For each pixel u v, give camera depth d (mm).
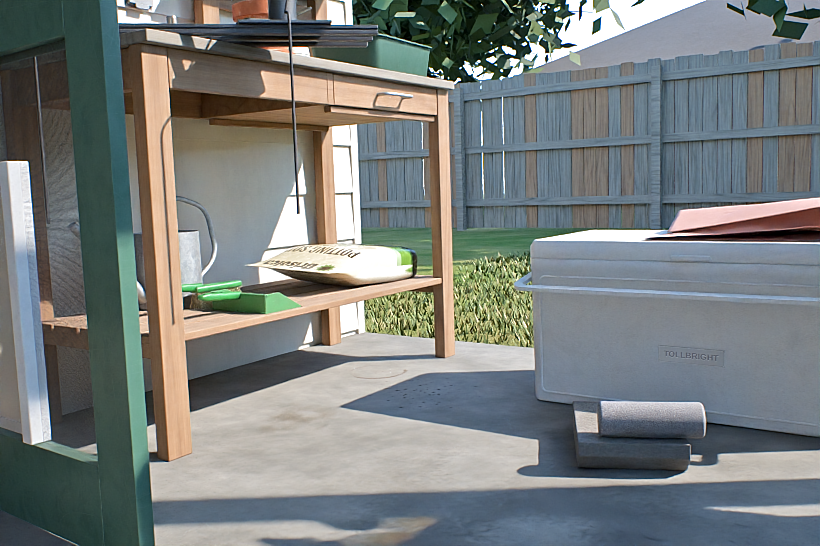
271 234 2708
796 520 1310
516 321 3202
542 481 1518
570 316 1995
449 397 2142
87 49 1110
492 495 1458
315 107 2165
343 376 2422
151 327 1683
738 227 2000
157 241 1655
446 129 2584
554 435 1791
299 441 1809
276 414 2034
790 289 1702
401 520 1362
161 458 1712
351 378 2393
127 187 1126
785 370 1728
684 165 8469
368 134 10757
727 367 1796
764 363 1750
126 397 1143
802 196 7826
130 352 1141
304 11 2692
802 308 1693
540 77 9280
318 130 2766
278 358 2714
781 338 1724
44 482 1319
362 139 10818
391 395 2182
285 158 2758
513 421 1907
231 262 2568
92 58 1105
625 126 8781
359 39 1800
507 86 9526
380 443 1776
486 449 1712
